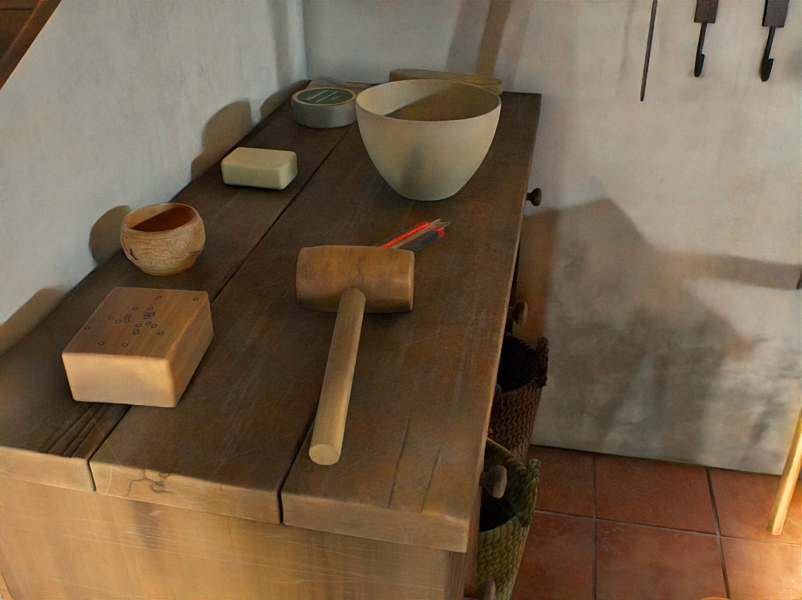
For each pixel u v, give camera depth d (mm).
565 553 1554
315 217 963
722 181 1440
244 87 1214
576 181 1497
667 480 1728
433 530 553
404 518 553
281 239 912
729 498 1680
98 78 825
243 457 596
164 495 592
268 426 627
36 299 761
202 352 703
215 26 1090
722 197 1455
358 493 564
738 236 1486
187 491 585
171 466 587
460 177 974
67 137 783
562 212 1535
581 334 1664
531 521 1156
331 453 582
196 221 831
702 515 1638
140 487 593
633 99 1399
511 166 1110
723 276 1533
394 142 929
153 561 661
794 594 1463
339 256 744
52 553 685
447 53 1425
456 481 574
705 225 1489
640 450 1783
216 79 1113
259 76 1269
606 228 1533
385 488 568
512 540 1169
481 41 1402
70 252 809
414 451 602
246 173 1027
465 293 807
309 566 623
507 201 1006
